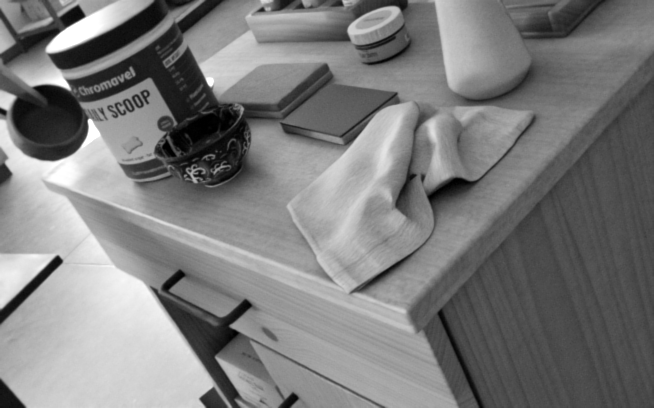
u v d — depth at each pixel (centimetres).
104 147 95.0
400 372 55.9
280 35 99.7
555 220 56.3
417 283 48.0
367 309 49.9
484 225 50.2
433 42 79.4
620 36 63.8
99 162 91.1
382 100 70.0
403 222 51.9
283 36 99.4
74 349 229.0
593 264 60.7
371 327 54.5
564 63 64.0
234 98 84.3
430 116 62.4
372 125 62.4
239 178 71.4
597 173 59.0
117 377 207.8
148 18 72.6
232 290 72.4
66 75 74.6
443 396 53.2
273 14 98.1
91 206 85.8
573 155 55.1
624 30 64.4
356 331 56.9
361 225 52.6
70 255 285.5
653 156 64.1
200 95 77.9
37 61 623.0
